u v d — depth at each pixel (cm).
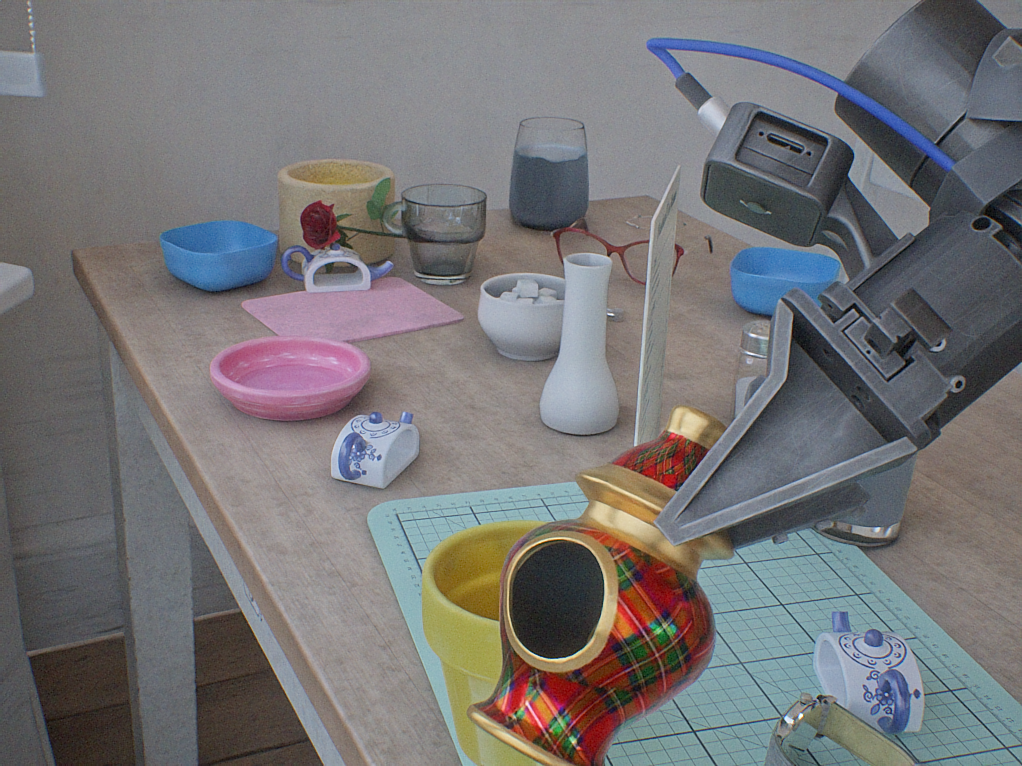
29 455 194.0
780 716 70.4
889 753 65.3
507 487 94.0
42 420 192.9
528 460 98.1
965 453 101.8
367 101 196.8
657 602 42.4
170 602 151.4
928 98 46.6
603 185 219.3
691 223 157.8
